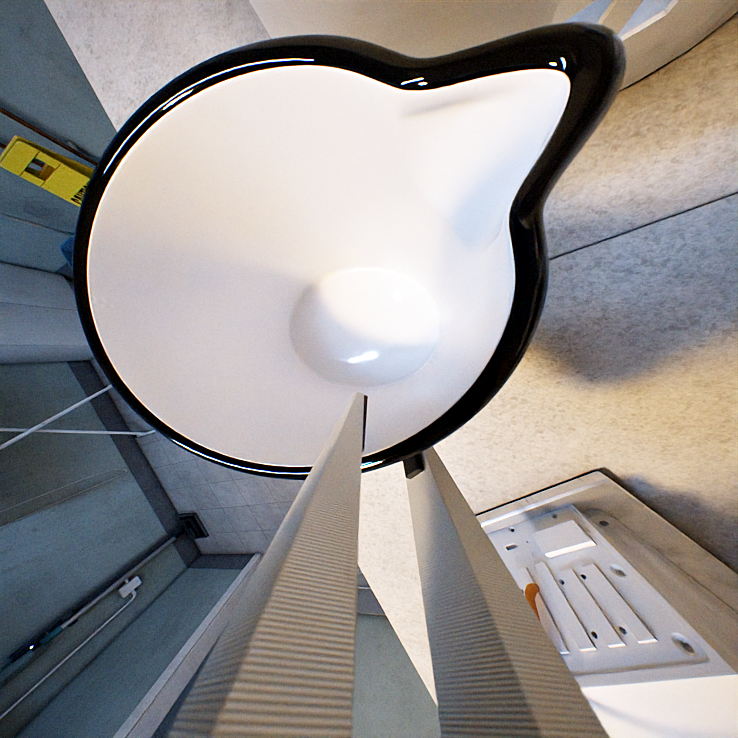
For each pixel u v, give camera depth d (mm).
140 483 1673
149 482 1720
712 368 119
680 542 128
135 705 939
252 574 1475
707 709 71
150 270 83
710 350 118
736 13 97
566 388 139
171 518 1735
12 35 629
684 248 114
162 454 1706
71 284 1582
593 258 124
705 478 128
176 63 170
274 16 72
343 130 53
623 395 132
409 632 207
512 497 160
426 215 69
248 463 64
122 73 184
